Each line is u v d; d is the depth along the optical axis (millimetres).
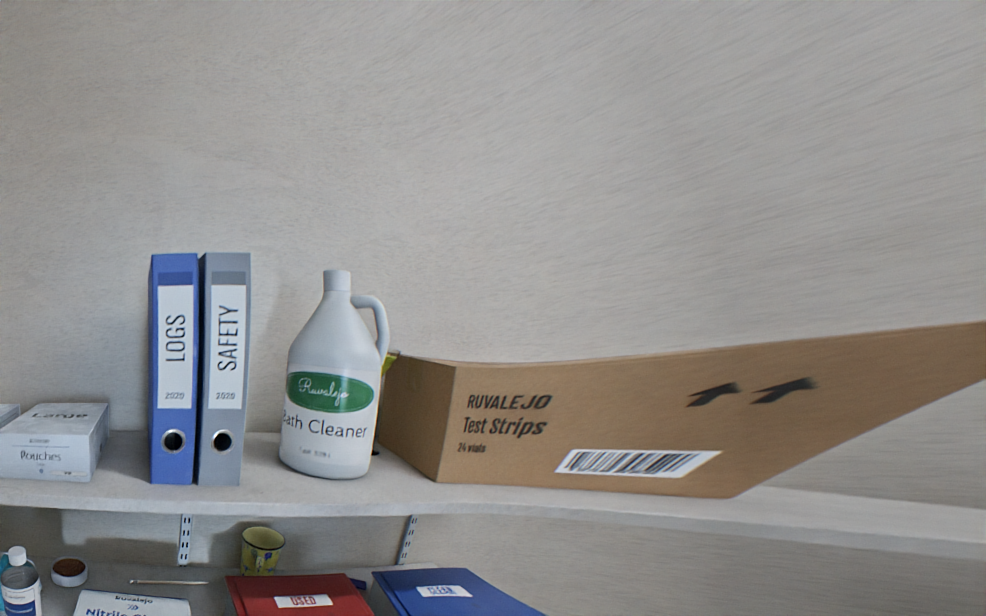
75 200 698
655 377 320
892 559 545
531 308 506
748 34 427
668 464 337
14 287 782
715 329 487
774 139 442
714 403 320
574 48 436
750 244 464
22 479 564
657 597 605
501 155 464
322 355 446
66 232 722
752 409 318
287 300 652
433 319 559
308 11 464
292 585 614
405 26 449
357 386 426
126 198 673
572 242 477
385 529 716
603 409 333
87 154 662
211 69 532
